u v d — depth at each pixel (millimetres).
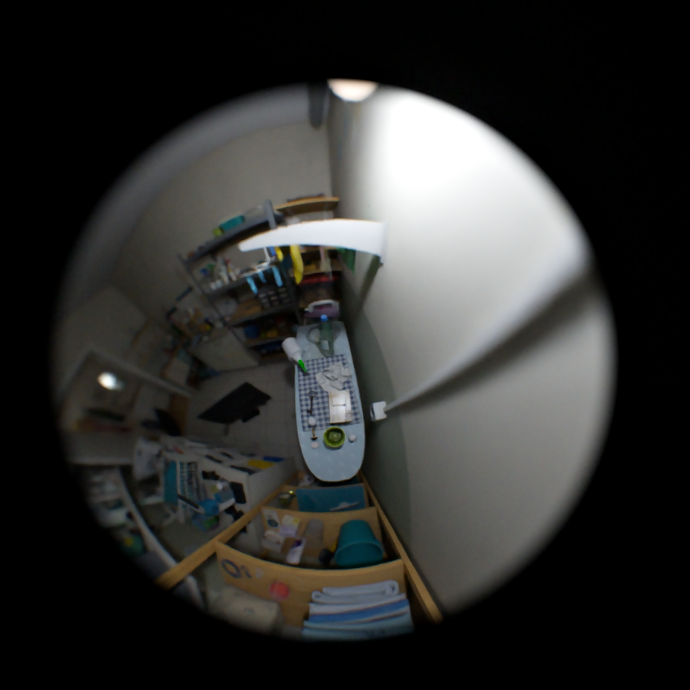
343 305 1072
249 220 307
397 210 101
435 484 107
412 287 178
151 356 712
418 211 69
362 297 503
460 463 78
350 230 174
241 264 786
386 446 387
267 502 381
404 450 252
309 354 783
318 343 813
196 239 350
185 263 321
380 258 241
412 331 219
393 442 329
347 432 547
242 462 681
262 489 449
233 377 1726
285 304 984
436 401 160
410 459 214
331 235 185
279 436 1280
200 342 1014
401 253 164
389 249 194
